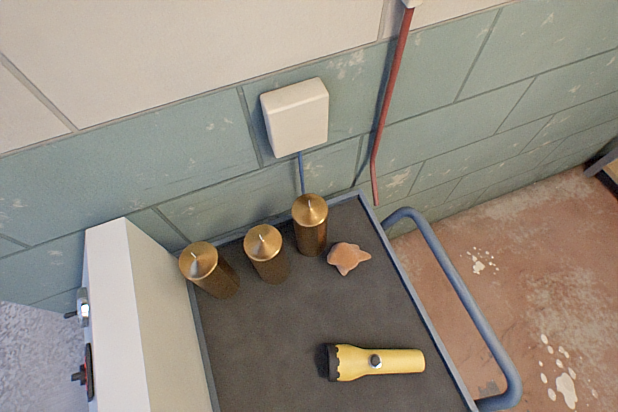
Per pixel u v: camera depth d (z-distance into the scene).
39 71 0.362
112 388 0.415
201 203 0.700
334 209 0.803
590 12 0.645
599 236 1.519
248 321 0.691
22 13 0.314
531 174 1.499
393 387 0.629
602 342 1.319
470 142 0.953
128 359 0.430
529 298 1.403
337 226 0.783
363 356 0.614
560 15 0.619
